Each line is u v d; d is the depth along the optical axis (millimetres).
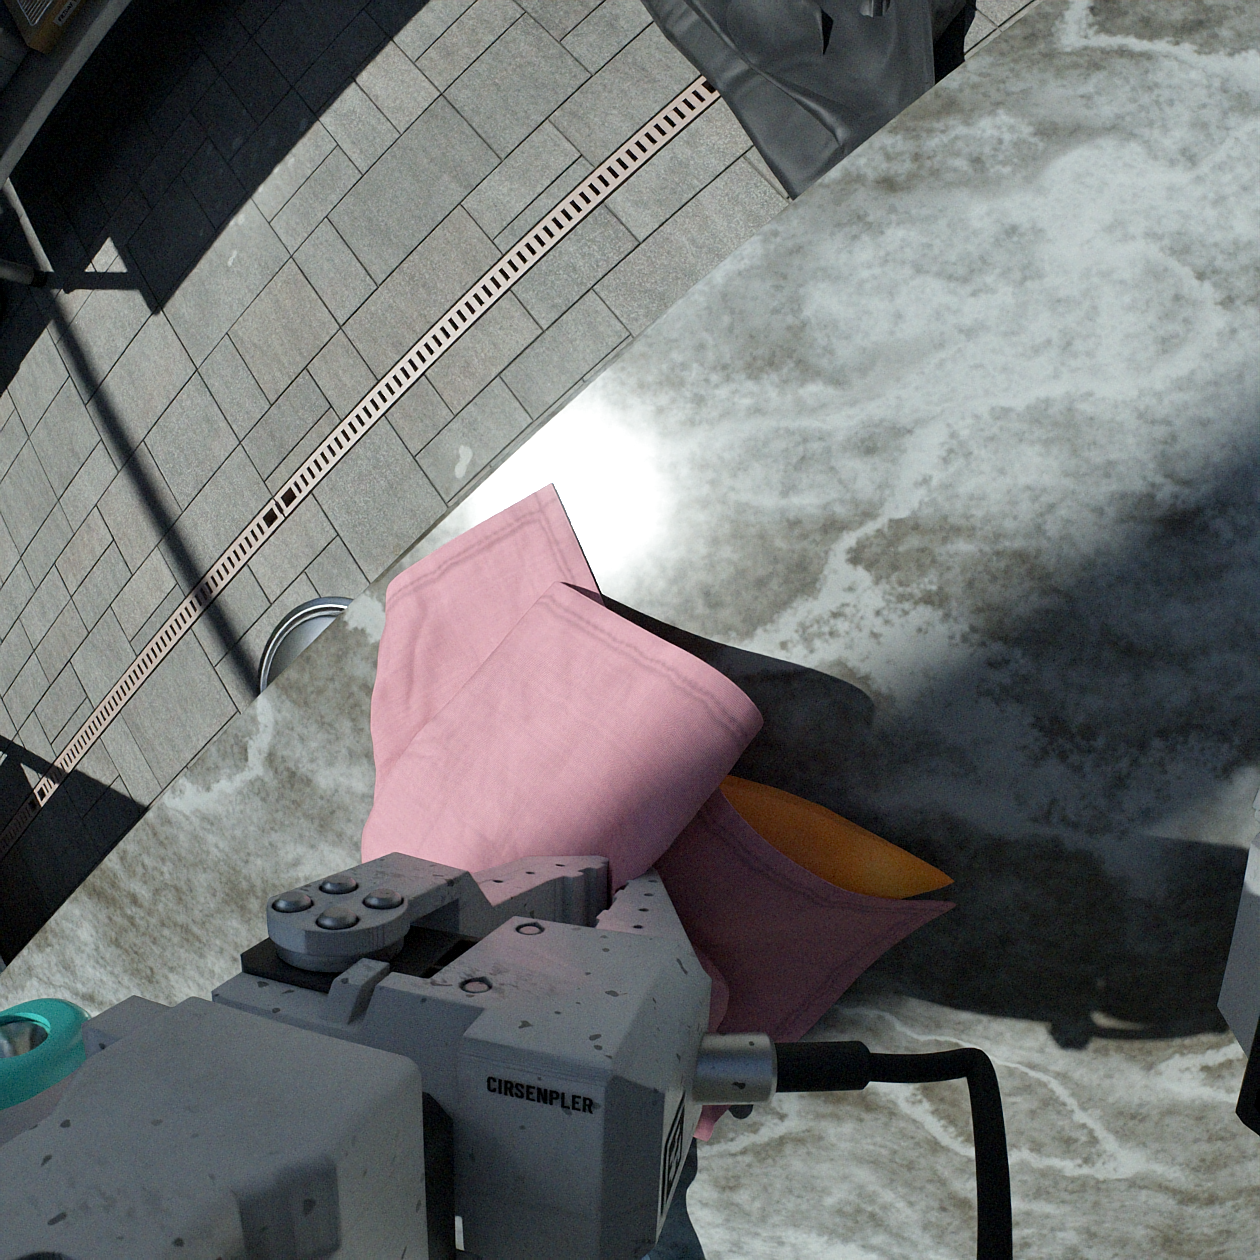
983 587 224
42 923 1811
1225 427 198
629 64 1159
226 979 335
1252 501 197
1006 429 218
